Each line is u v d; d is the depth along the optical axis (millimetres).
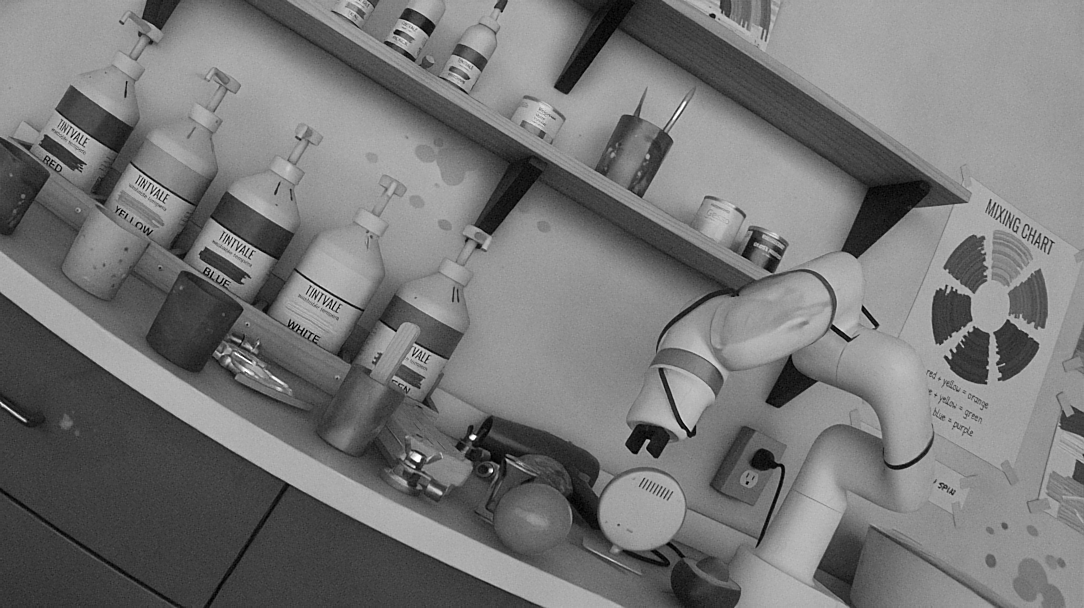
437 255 1352
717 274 1307
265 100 1385
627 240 1384
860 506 1296
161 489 743
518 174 1248
